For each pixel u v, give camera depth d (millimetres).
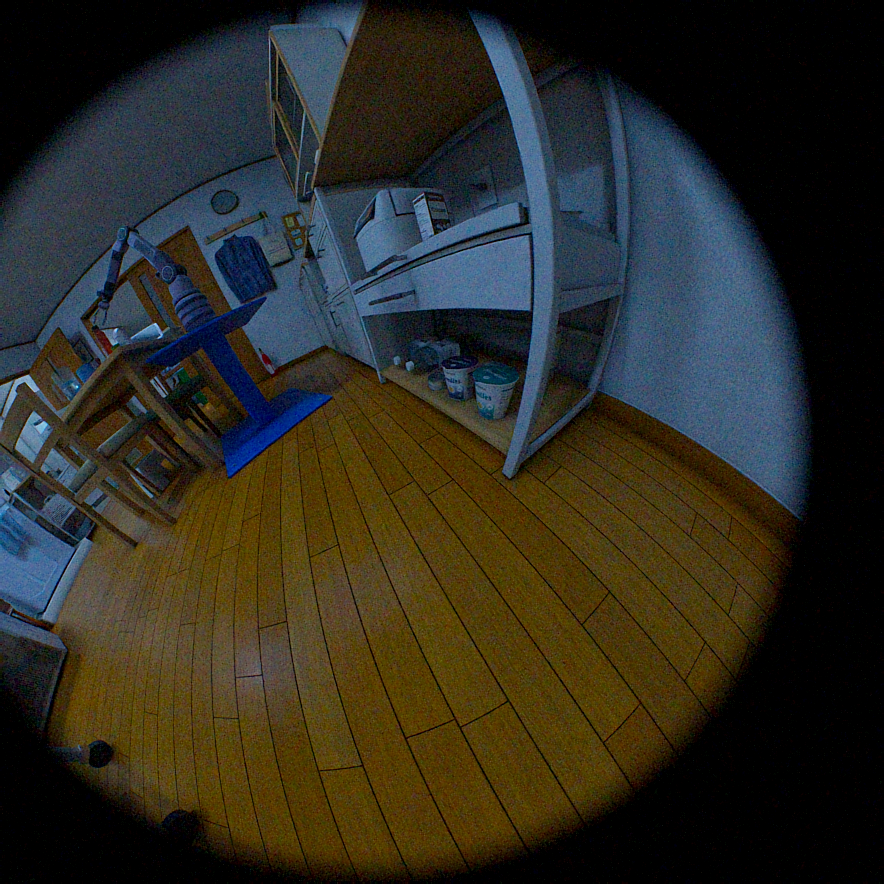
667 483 169
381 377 882
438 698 142
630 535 171
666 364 161
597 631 116
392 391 823
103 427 1329
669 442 190
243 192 997
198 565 423
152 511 544
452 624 215
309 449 689
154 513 551
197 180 706
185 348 633
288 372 1992
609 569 161
